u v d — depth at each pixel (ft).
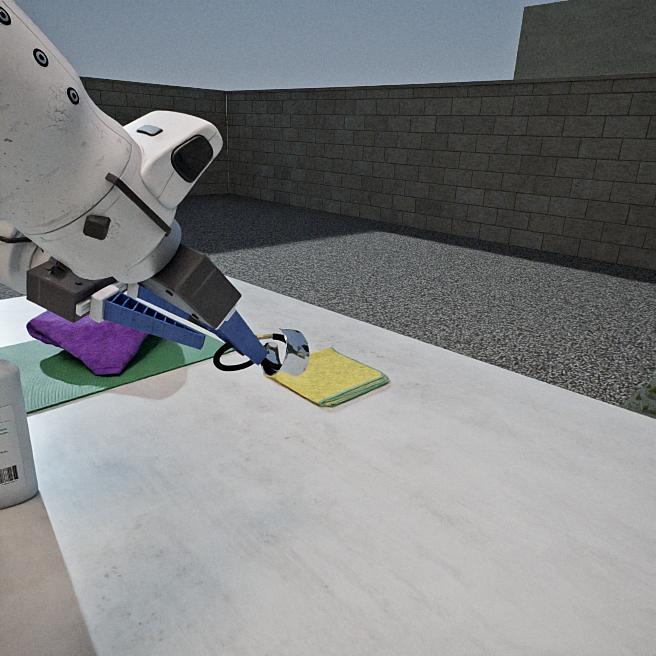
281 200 31.103
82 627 1.476
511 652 1.451
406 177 24.511
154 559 1.707
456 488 2.100
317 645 1.445
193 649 1.424
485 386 2.963
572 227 19.742
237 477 2.113
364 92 25.217
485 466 2.247
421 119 23.324
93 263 1.102
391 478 2.143
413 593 1.617
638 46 25.368
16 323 3.610
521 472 2.217
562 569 1.733
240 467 2.176
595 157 18.722
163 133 1.163
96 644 1.431
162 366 3.026
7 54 0.841
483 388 2.938
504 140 20.888
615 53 26.070
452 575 1.689
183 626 1.486
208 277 1.228
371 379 2.918
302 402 2.710
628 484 2.173
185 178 1.161
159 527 1.840
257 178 32.265
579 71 27.322
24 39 0.868
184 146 1.139
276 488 2.057
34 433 2.363
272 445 2.334
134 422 2.475
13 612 1.516
